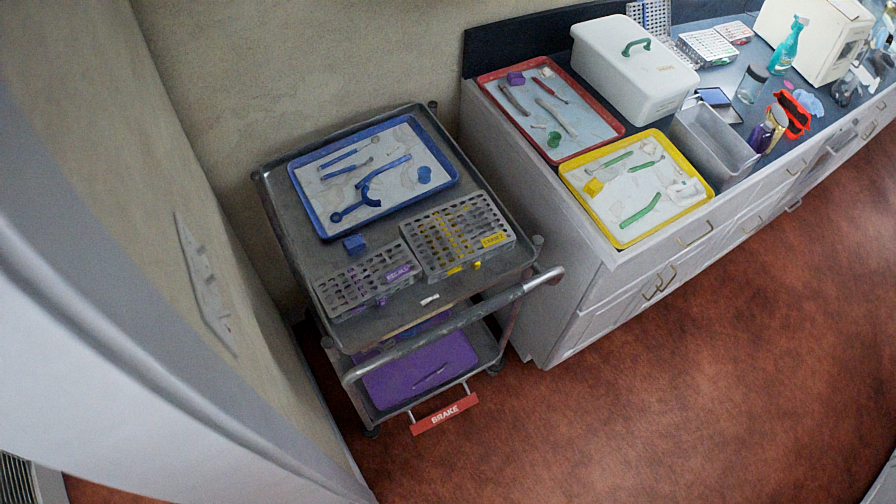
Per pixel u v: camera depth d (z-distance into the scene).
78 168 0.269
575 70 1.324
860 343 1.853
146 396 0.262
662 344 1.859
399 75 1.189
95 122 0.335
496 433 1.691
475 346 1.563
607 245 1.048
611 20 1.266
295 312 1.804
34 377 0.189
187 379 0.299
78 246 0.199
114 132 0.391
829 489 1.523
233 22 0.840
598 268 1.110
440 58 1.208
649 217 1.083
